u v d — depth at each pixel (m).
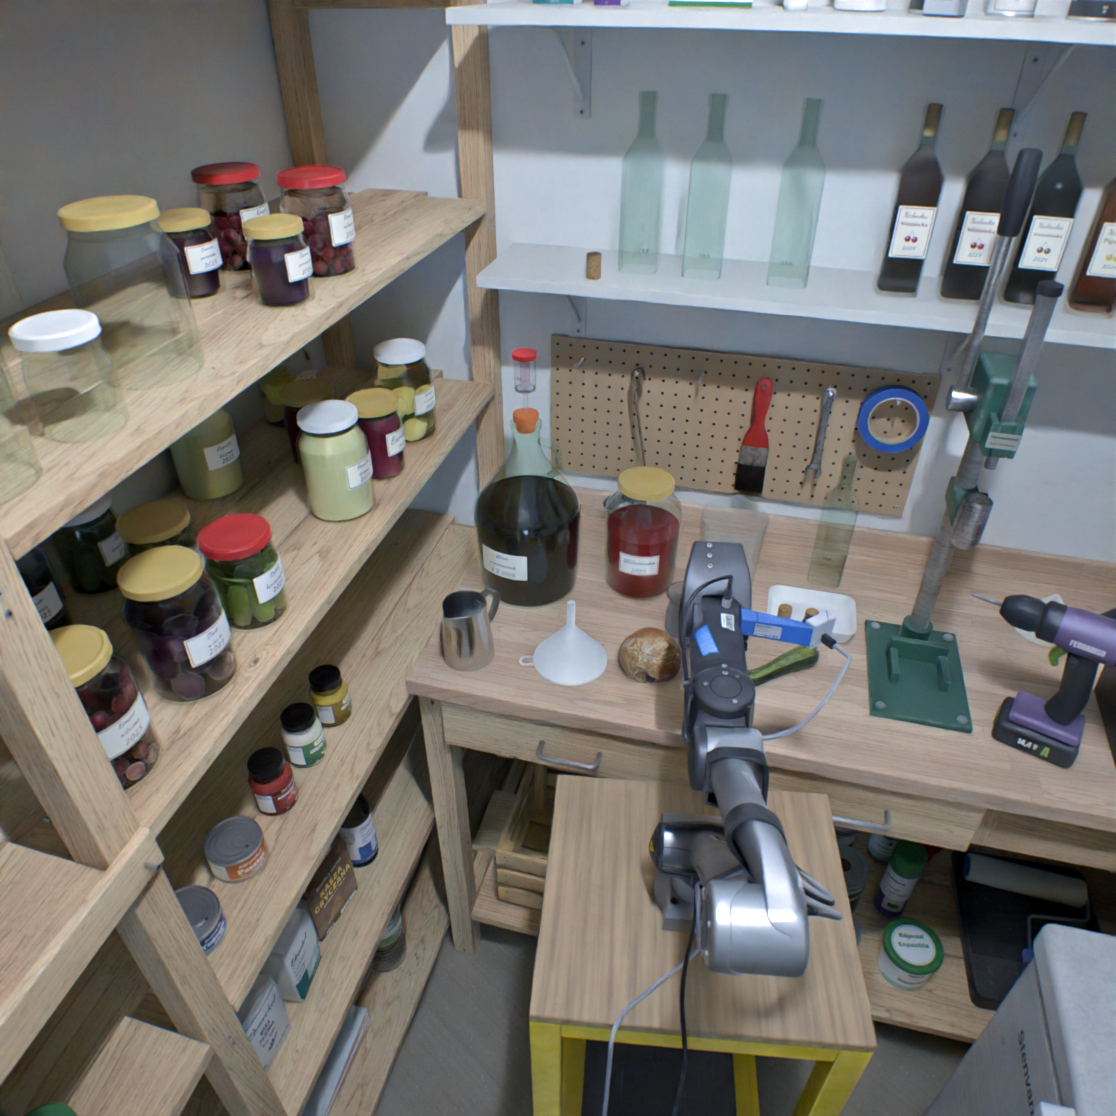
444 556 1.677
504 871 1.694
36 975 0.628
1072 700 1.126
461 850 1.611
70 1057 0.899
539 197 1.383
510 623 1.432
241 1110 1.039
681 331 1.451
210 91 1.188
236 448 1.207
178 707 0.877
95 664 0.714
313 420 1.094
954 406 1.097
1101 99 1.104
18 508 0.589
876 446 1.403
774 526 1.603
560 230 1.405
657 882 1.037
